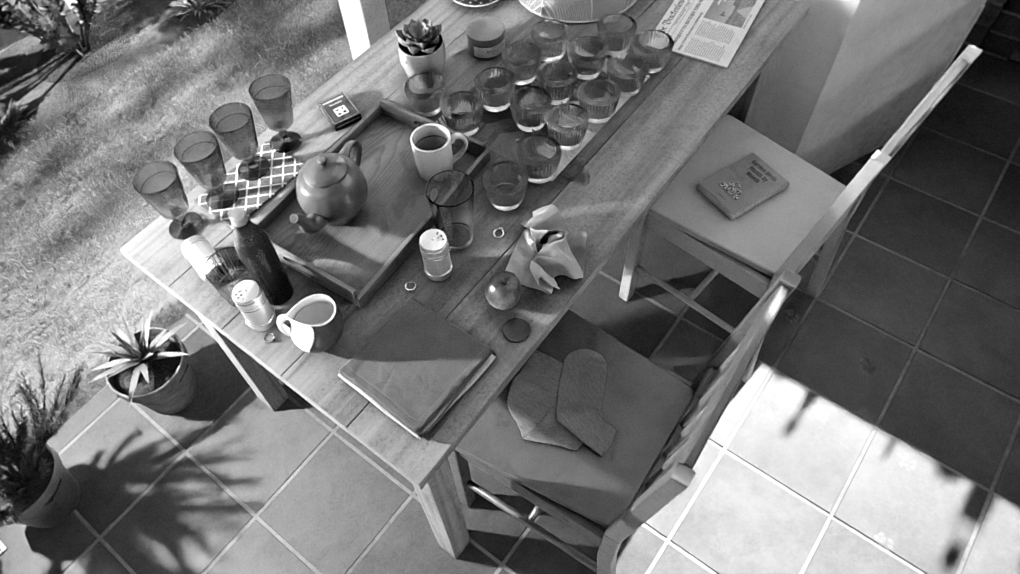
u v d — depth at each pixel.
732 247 1.718
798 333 2.083
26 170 2.675
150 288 2.328
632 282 2.099
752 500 1.826
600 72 1.646
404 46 1.628
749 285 1.728
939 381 1.972
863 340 2.057
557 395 1.529
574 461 1.451
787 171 1.839
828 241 1.964
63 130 2.786
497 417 1.515
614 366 1.563
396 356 1.252
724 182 1.804
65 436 2.051
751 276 1.701
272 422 2.034
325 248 1.403
